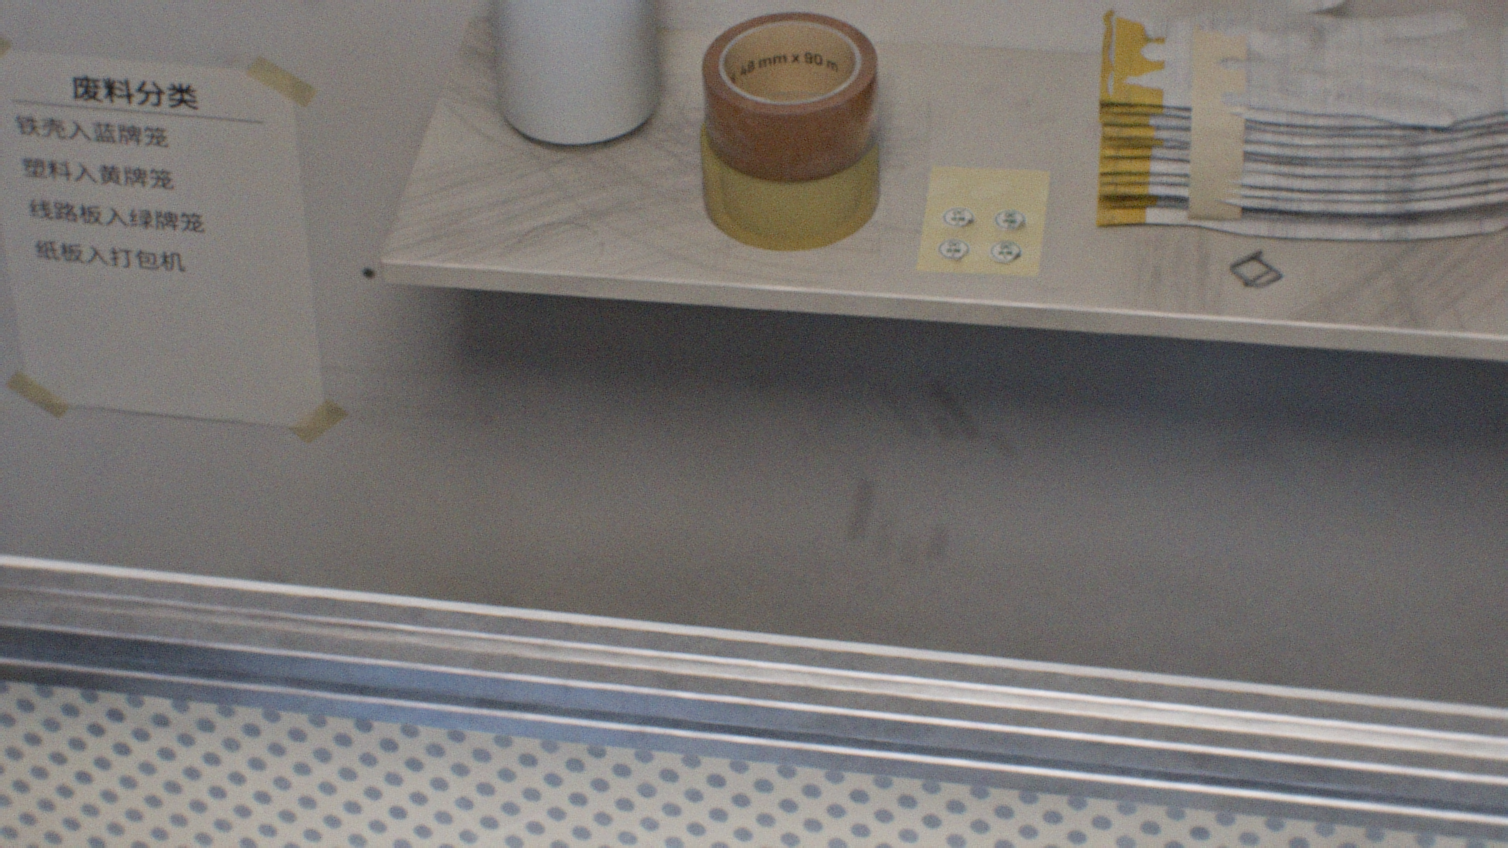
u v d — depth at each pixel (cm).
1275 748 191.3
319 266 283.1
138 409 293.7
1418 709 192.9
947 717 193.7
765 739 196.7
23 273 287.6
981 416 282.2
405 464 293.3
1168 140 244.9
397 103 273.3
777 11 263.9
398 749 207.4
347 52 271.3
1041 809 201.6
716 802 205.5
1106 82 243.8
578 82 252.0
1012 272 245.6
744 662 197.1
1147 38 246.7
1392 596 286.5
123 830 215.1
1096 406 280.1
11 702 210.6
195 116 276.5
